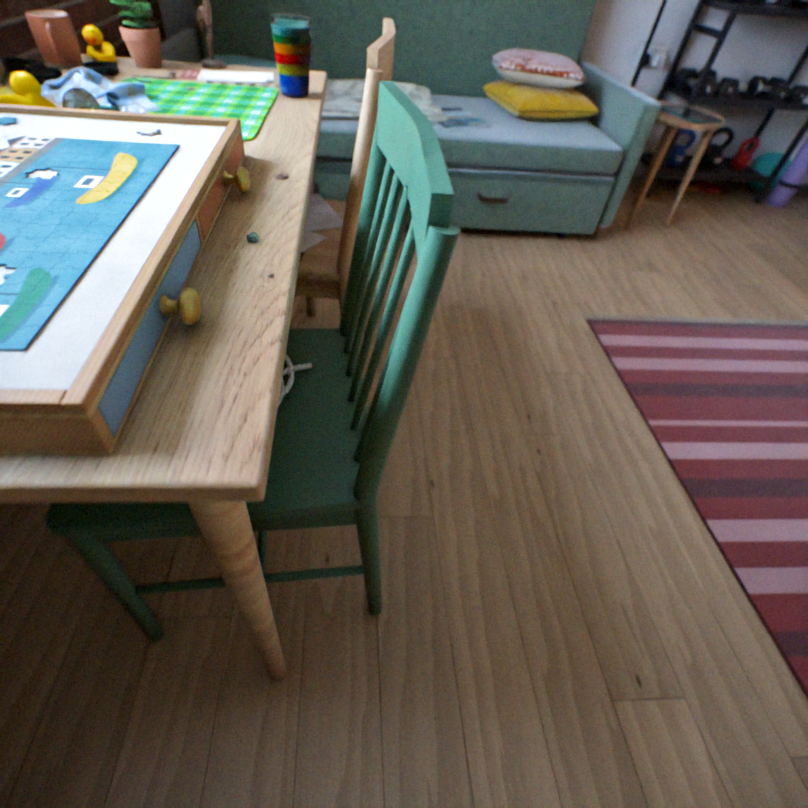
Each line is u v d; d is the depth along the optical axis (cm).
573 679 93.0
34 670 87.5
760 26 247.3
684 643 99.4
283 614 97.7
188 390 39.1
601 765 83.7
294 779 79.3
